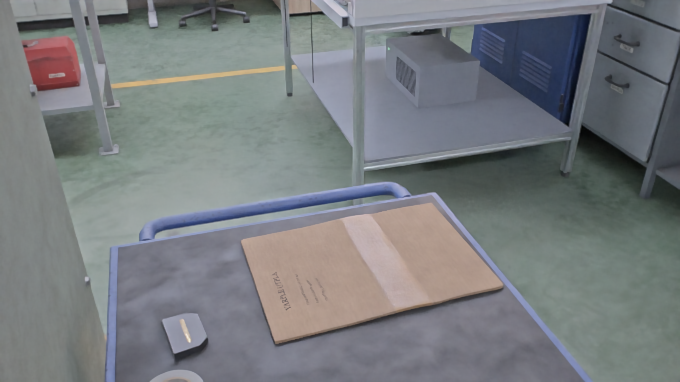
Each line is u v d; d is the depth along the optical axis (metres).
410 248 0.840
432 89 2.784
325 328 0.711
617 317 1.954
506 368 0.662
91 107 2.826
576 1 2.282
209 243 0.863
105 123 2.877
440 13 2.148
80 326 0.876
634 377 1.744
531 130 2.601
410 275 0.790
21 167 0.695
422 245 0.845
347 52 3.497
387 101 2.881
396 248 0.842
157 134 3.126
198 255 0.839
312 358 0.676
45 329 0.686
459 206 2.523
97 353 0.971
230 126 3.202
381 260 0.816
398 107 2.820
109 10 4.787
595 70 2.699
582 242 2.302
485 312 0.738
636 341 1.864
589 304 2.007
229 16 5.020
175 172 2.784
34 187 0.740
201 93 3.595
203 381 0.650
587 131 3.099
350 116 2.737
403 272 0.795
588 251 2.254
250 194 2.615
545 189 2.635
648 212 2.475
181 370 0.638
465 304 0.750
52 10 4.671
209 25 4.801
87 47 2.687
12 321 0.575
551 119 2.695
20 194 0.673
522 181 2.694
